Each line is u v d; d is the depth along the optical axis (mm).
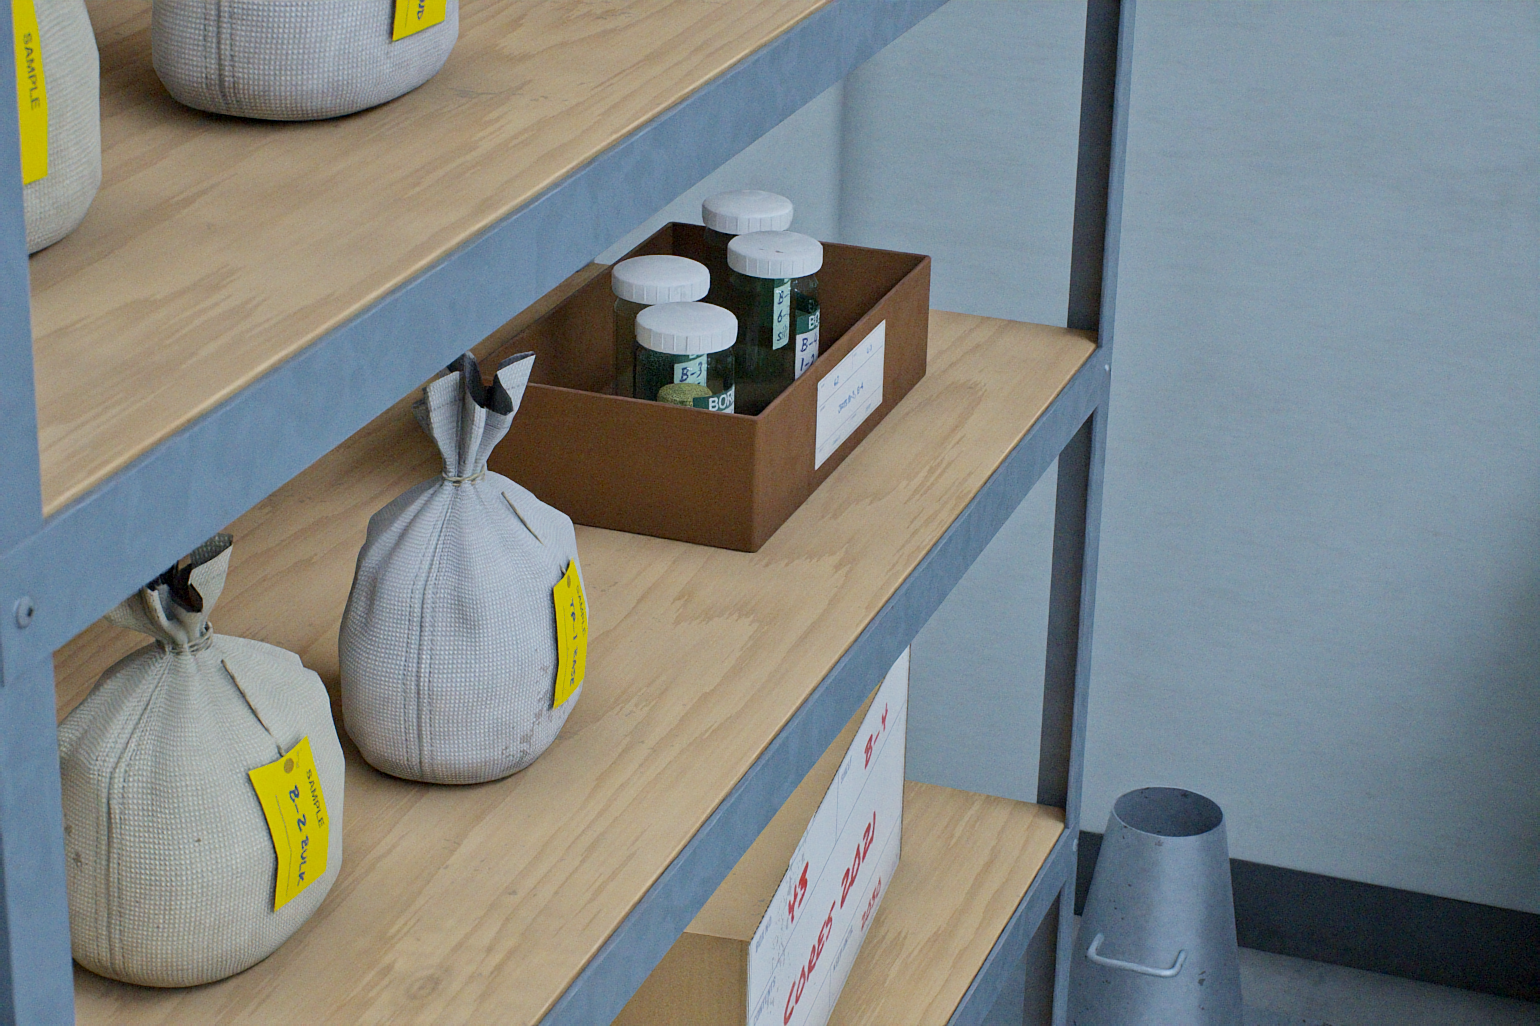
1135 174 3200
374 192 1361
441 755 1710
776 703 1844
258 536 2048
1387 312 3162
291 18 1406
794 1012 2169
